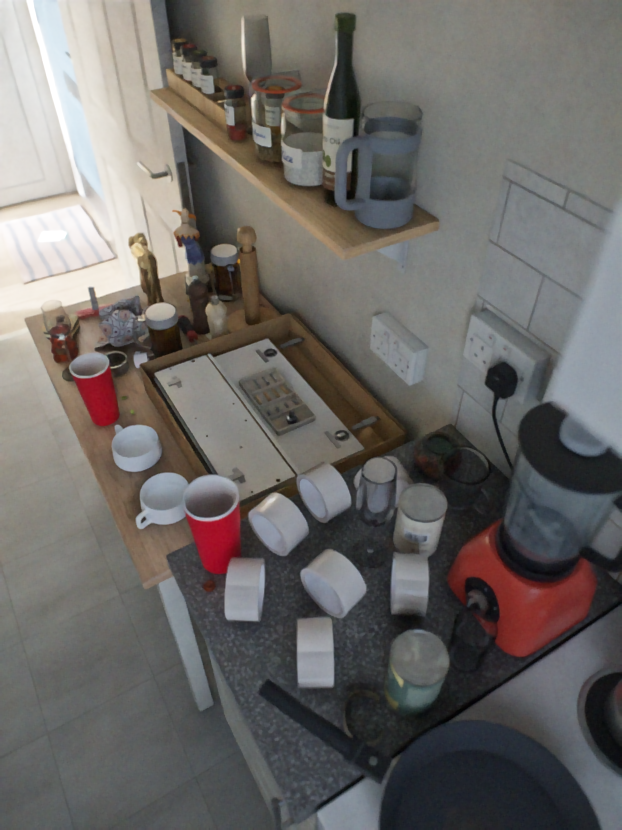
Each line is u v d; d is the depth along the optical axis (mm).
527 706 887
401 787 795
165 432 1494
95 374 1391
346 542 1084
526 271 955
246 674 922
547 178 866
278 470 1320
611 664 930
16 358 2869
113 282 3314
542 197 881
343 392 1559
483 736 826
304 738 859
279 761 839
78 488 2332
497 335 1015
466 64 919
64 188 4023
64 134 3774
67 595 2021
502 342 1010
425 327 1250
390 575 1038
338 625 976
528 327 996
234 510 938
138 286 1936
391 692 863
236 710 1280
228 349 1656
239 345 1667
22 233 3673
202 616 987
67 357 1662
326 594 1003
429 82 997
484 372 1077
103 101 2231
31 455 2448
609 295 298
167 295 1901
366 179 1020
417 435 1431
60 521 2226
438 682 809
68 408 1553
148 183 2146
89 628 1941
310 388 1524
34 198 3968
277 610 994
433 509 1001
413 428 1436
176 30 1793
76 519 2232
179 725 1738
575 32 755
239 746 1550
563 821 777
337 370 1549
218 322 1622
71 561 2110
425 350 1261
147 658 1873
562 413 792
